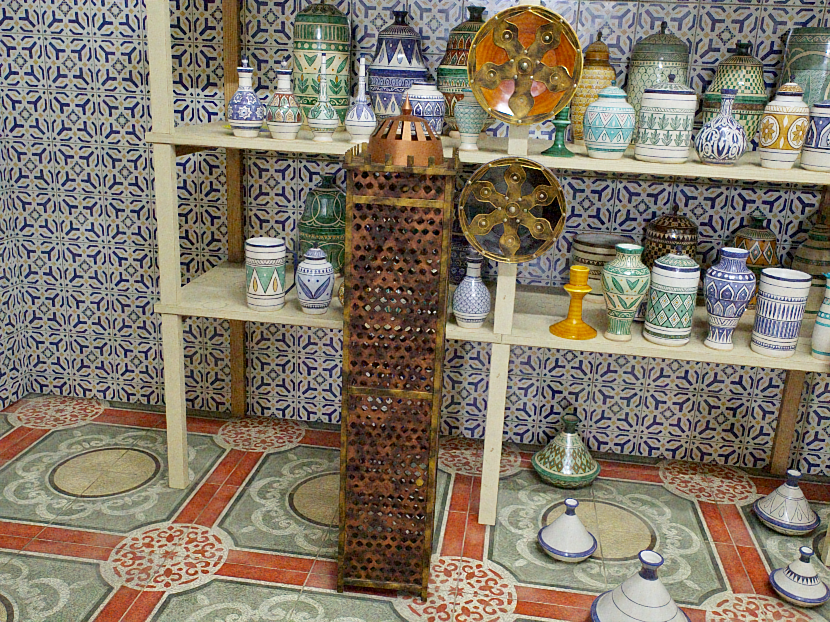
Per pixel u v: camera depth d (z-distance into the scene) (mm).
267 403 2896
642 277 2036
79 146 2721
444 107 2023
